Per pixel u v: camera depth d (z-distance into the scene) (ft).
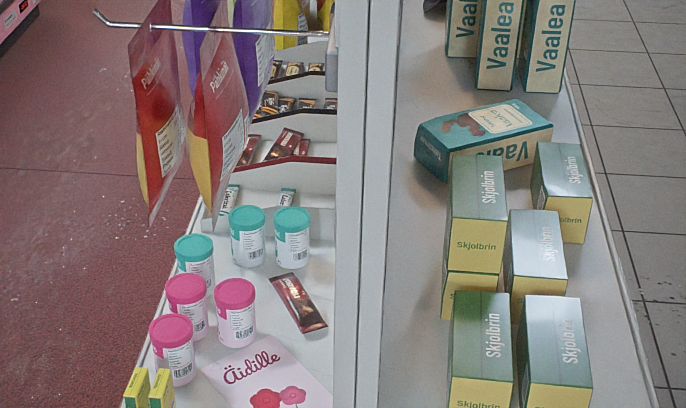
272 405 3.822
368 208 2.316
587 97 10.496
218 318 4.068
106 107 10.182
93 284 7.624
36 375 6.747
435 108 4.775
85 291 7.548
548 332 3.008
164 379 3.595
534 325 3.036
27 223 8.336
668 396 6.636
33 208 8.535
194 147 2.499
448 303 3.354
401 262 3.690
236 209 4.554
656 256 8.020
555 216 3.561
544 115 4.724
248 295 4.012
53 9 12.483
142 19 12.229
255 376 3.961
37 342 7.039
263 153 5.505
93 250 8.010
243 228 4.447
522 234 3.460
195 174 2.550
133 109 10.149
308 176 5.089
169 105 2.564
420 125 4.239
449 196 3.370
